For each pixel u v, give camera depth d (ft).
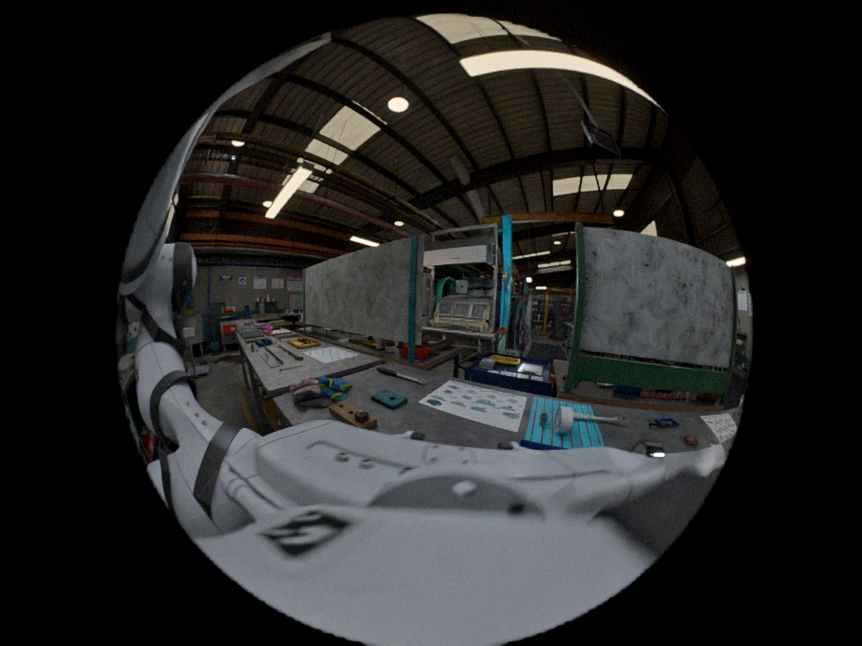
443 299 14.843
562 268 49.592
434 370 11.662
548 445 1.295
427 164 12.526
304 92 3.643
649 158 5.065
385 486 0.180
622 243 1.814
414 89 5.378
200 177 2.307
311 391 1.968
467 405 2.201
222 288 11.548
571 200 17.511
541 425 1.692
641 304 1.780
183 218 5.954
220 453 0.306
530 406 2.128
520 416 1.921
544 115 6.496
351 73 3.513
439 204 19.755
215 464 0.265
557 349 18.267
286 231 16.853
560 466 0.231
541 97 5.010
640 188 10.690
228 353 11.016
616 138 6.010
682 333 1.378
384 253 3.921
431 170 13.261
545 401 2.208
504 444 0.438
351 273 4.596
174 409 0.237
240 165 6.501
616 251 1.890
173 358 0.347
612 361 2.028
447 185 15.362
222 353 10.745
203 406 4.170
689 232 4.921
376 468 0.230
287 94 3.166
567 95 4.235
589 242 2.090
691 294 1.205
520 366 4.153
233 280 12.423
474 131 9.451
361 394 2.347
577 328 2.272
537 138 9.262
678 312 1.405
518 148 10.776
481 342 11.561
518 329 11.839
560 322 29.025
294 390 1.949
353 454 0.257
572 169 12.015
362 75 3.887
